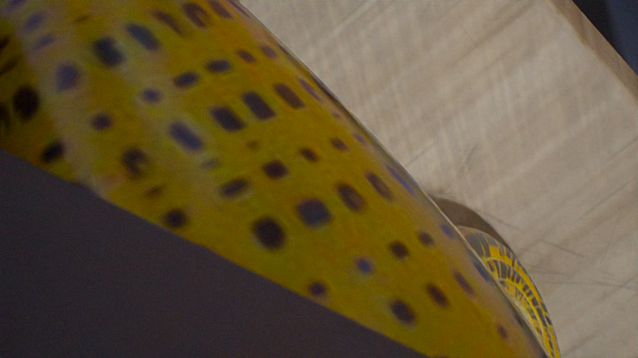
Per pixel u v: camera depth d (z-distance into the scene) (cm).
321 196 10.4
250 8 32.4
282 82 11.2
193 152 10.3
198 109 10.5
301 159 10.6
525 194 33.7
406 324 10.0
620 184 33.3
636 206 33.5
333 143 11.0
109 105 10.5
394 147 33.6
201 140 10.4
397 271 10.3
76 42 10.8
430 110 33.0
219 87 10.7
